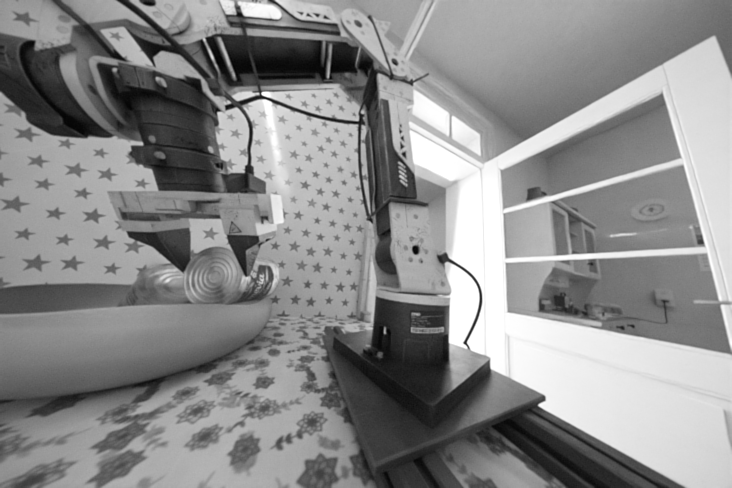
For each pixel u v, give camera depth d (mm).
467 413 118
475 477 107
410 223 190
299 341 301
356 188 592
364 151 624
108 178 350
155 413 129
